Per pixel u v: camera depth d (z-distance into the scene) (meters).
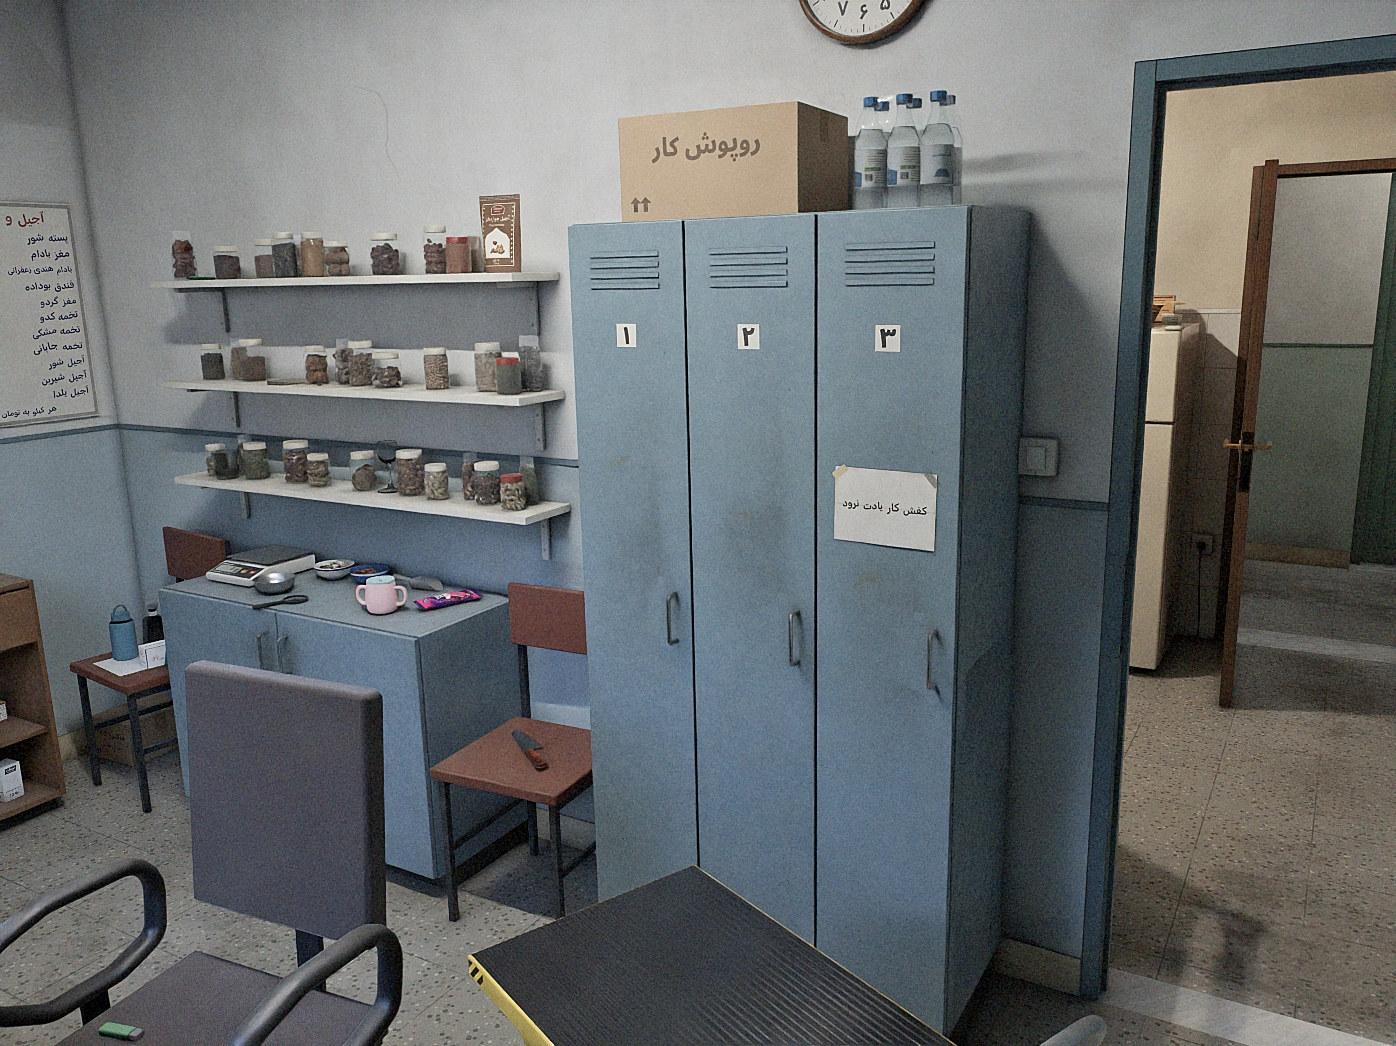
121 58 3.744
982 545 2.271
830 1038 1.592
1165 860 3.260
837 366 2.183
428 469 3.208
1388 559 6.312
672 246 2.316
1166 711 4.343
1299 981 2.700
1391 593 5.807
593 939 1.841
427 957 2.871
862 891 2.395
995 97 2.355
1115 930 2.923
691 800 2.581
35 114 3.809
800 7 2.530
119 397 4.127
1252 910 3.000
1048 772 2.593
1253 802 3.598
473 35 3.000
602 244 2.402
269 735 1.958
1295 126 4.594
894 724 2.276
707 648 2.473
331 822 1.920
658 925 1.878
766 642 2.392
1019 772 2.630
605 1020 1.641
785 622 2.358
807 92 2.561
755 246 2.220
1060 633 2.514
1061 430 2.423
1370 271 5.951
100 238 3.996
